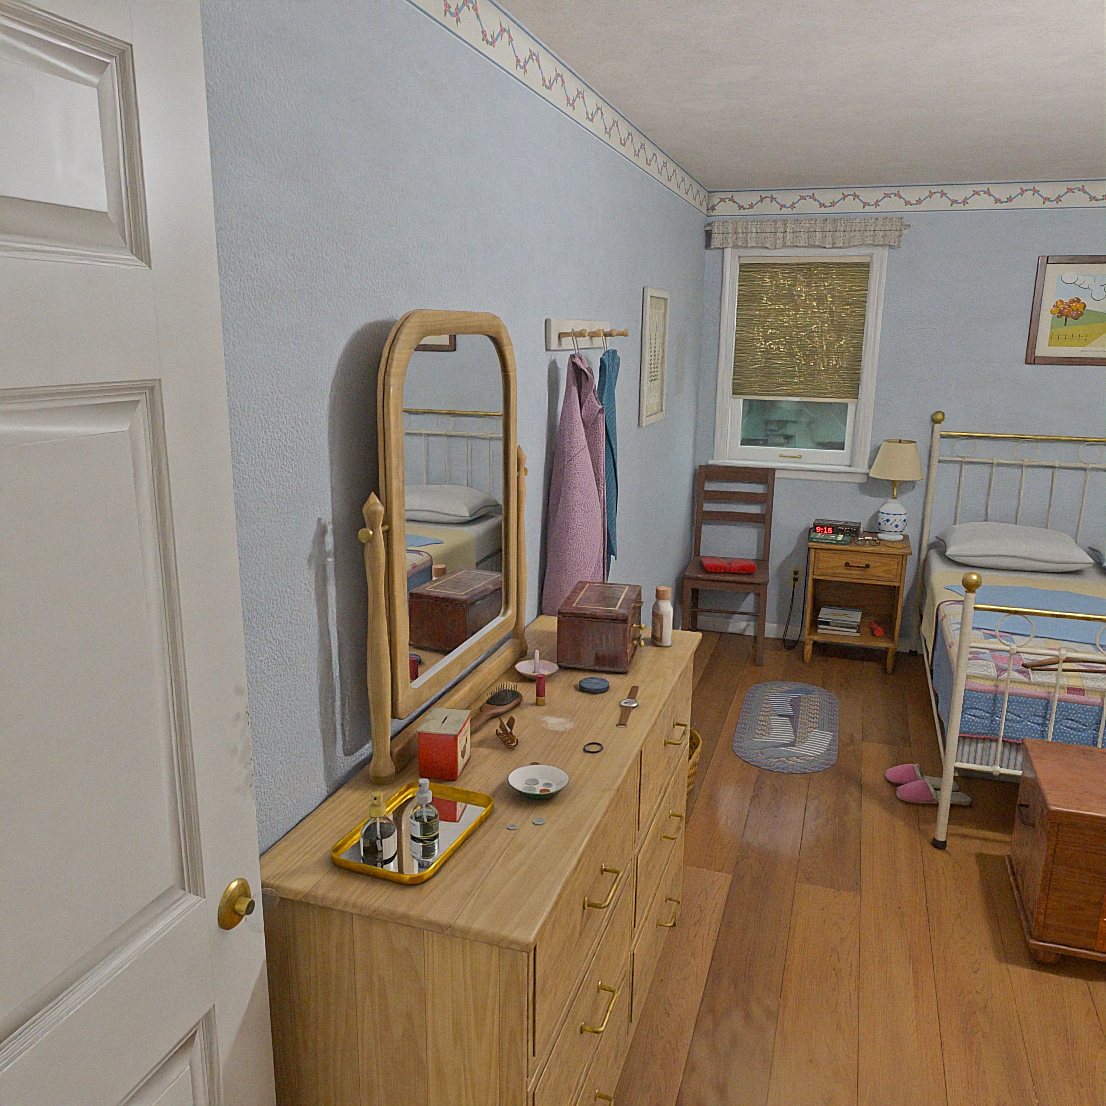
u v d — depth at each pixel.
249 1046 1.297
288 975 1.425
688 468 4.935
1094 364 4.409
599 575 2.729
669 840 2.386
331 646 1.625
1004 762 3.033
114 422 0.973
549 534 2.690
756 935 2.635
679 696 2.341
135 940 1.074
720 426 5.027
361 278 1.615
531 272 2.415
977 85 2.709
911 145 3.590
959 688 2.953
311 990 1.418
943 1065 2.179
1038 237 4.385
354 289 1.596
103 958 1.030
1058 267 4.378
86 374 0.925
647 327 3.630
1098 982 2.462
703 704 4.254
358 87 1.553
